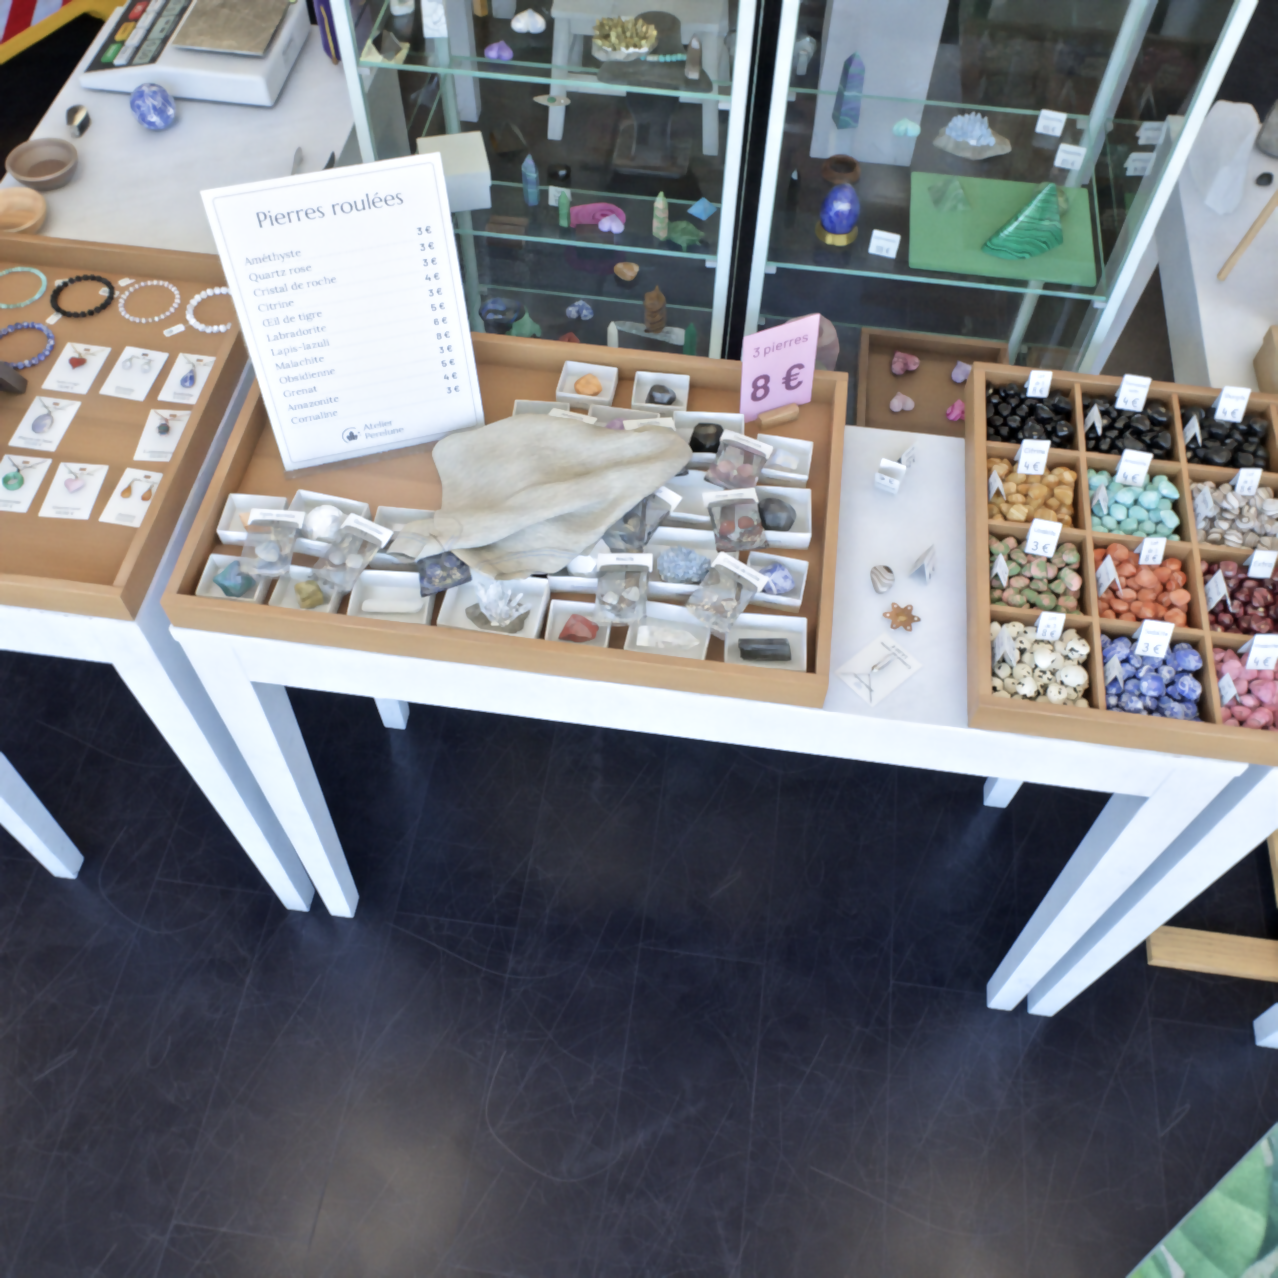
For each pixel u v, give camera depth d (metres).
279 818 1.535
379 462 1.274
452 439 1.259
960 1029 1.749
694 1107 1.686
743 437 1.259
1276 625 1.158
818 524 1.239
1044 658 1.114
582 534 1.167
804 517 1.242
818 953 1.806
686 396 1.302
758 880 1.867
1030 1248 1.598
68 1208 1.606
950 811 1.934
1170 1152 1.664
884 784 1.958
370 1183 1.628
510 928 1.820
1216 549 1.190
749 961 1.798
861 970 1.794
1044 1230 1.609
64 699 2.019
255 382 1.285
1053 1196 1.632
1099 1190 1.637
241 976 1.775
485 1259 1.581
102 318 1.383
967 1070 1.719
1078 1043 1.741
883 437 1.312
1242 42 3.099
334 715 2.011
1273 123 1.550
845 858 1.888
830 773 1.967
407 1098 1.687
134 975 1.774
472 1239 1.594
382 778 1.950
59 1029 1.731
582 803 1.932
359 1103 1.683
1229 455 1.246
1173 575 1.190
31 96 2.903
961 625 1.182
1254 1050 1.740
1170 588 1.178
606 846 1.893
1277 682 1.120
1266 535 1.224
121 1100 1.680
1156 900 1.378
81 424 1.297
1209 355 1.387
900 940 1.819
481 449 1.242
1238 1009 1.771
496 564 1.168
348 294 1.156
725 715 1.164
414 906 1.836
